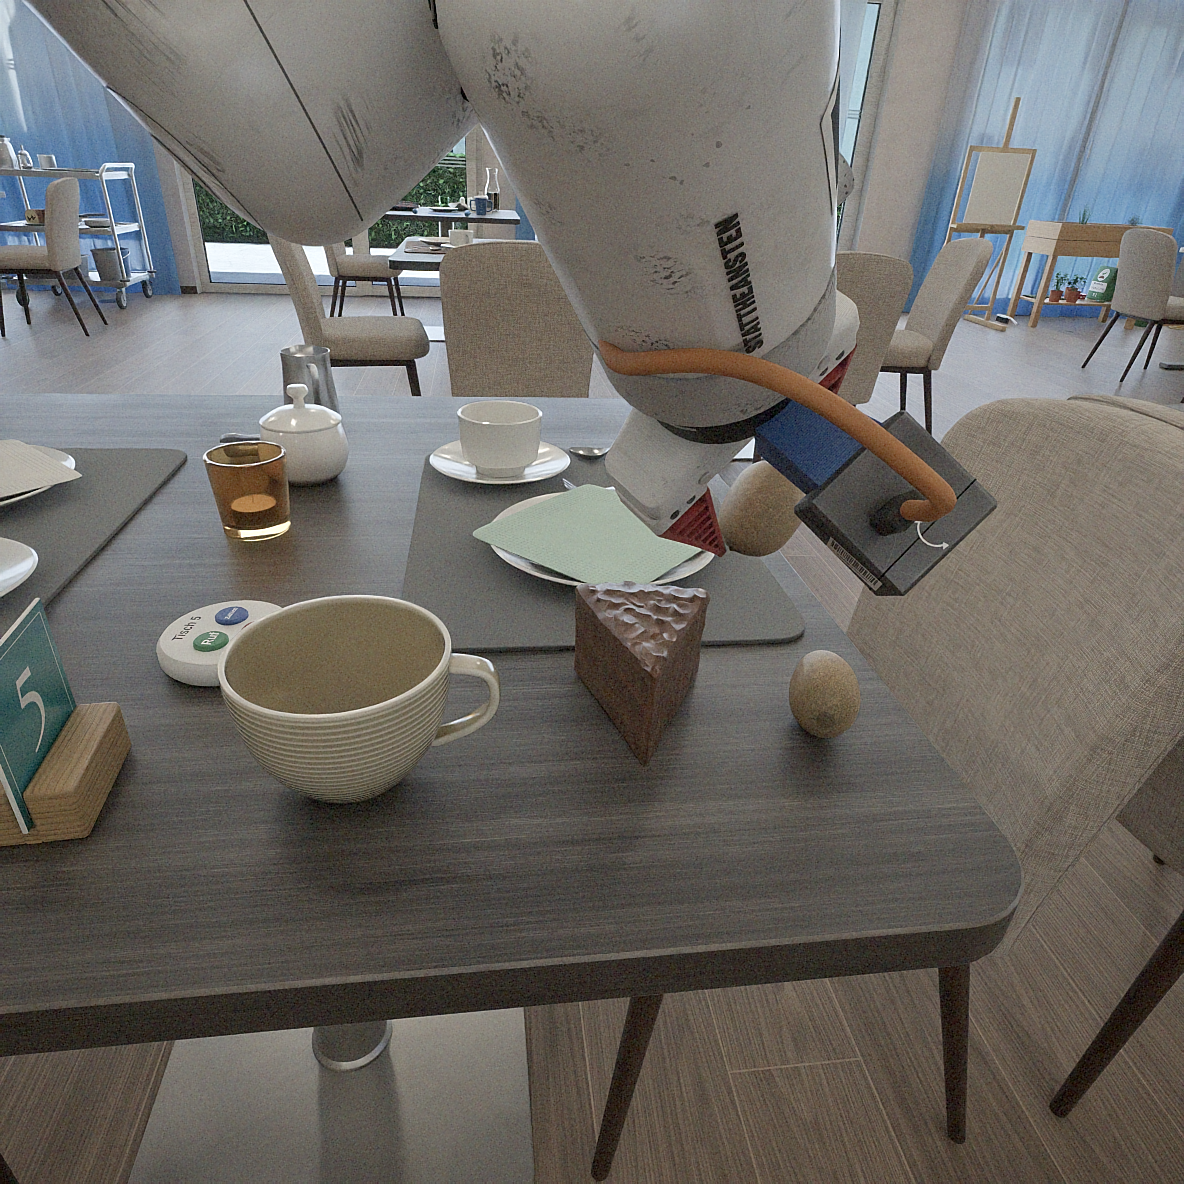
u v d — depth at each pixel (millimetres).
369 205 192
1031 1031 1099
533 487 795
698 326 190
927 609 933
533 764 435
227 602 542
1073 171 6759
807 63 139
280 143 168
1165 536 654
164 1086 975
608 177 146
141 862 364
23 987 308
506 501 759
